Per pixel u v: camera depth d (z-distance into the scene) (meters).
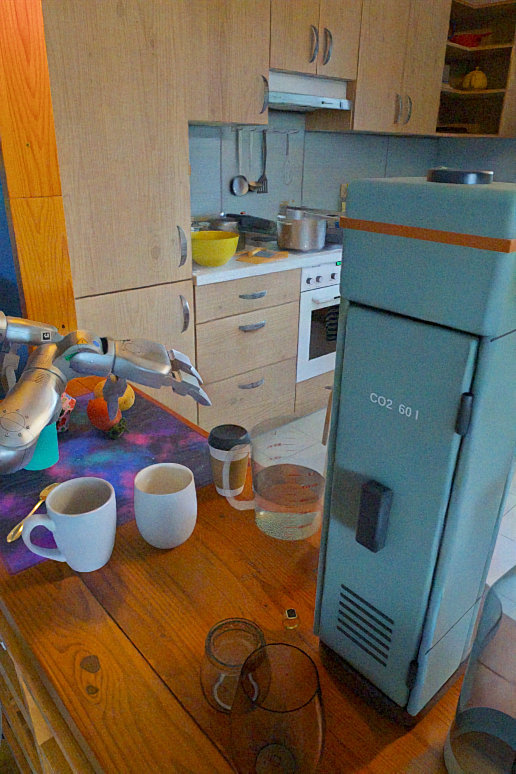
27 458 0.648
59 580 0.679
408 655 0.467
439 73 3.097
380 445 0.429
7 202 1.056
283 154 2.947
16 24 0.957
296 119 2.931
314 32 2.364
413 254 0.360
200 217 2.551
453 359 0.361
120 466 0.922
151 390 2.113
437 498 0.400
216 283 2.164
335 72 2.560
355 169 3.377
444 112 3.788
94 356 0.741
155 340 2.052
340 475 0.473
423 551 0.424
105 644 0.592
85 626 0.614
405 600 0.453
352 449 0.454
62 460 0.936
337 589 0.518
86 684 0.547
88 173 1.680
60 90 1.548
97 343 0.751
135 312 1.954
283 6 2.249
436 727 0.511
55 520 0.648
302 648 0.593
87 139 1.645
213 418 2.391
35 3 0.966
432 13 2.894
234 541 0.754
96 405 0.995
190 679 0.555
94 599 0.652
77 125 1.612
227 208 2.809
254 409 2.556
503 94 3.302
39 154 1.055
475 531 0.433
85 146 1.648
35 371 0.704
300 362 2.677
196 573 0.696
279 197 3.026
